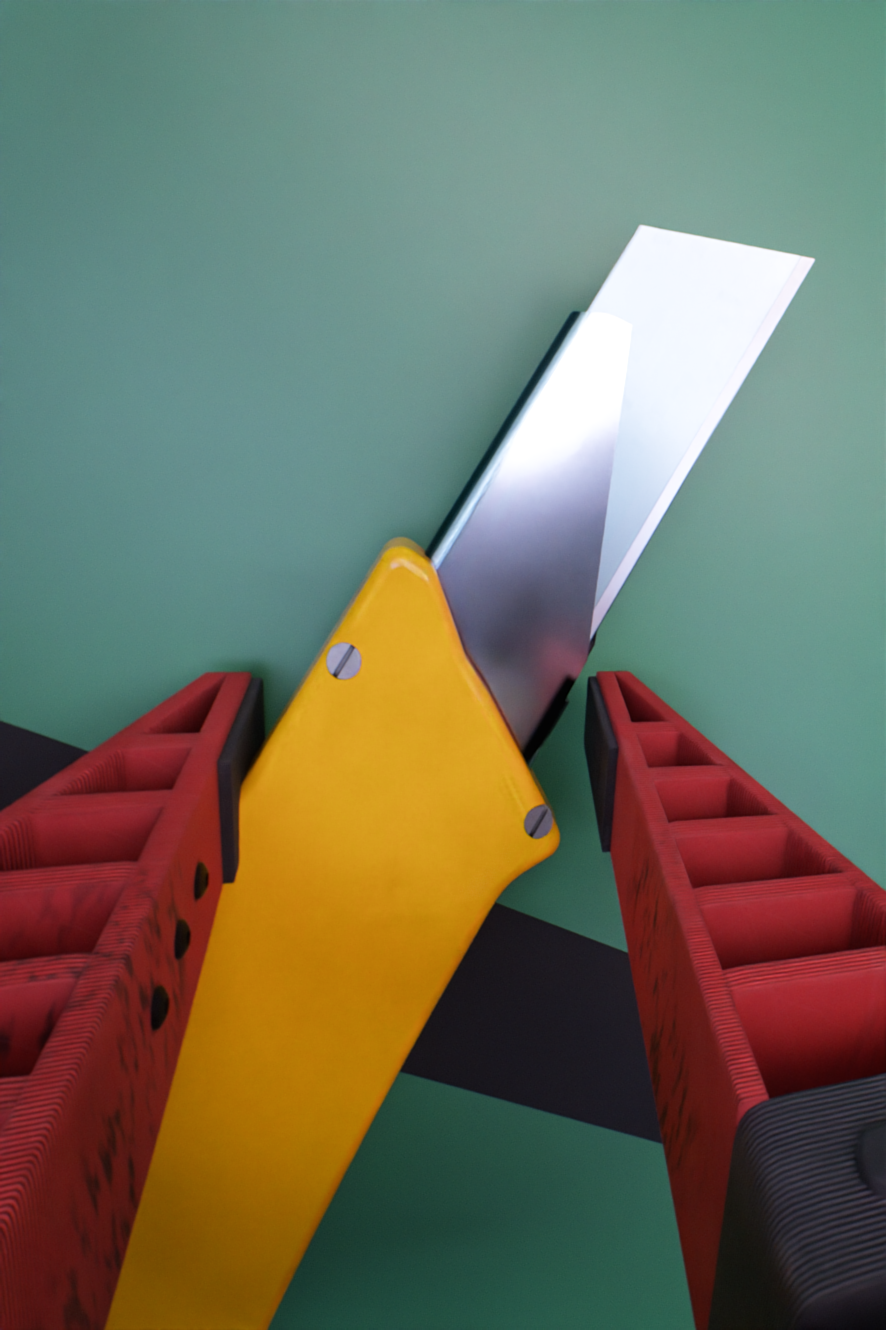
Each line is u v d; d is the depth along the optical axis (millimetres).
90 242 98
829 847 89
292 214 106
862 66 138
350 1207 116
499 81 115
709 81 127
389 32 109
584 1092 129
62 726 99
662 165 125
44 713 99
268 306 105
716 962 72
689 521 131
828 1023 75
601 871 128
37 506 97
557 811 125
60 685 99
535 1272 128
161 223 100
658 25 124
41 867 75
